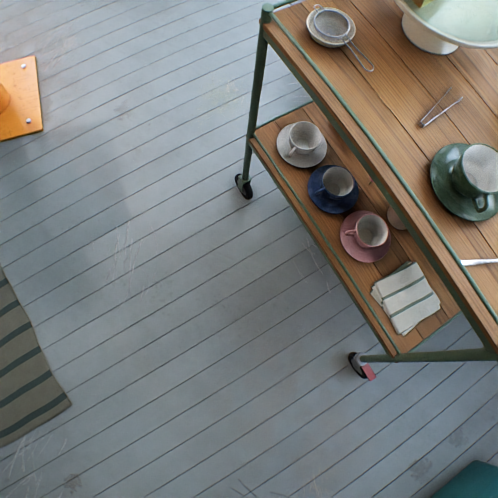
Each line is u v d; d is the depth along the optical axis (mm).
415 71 708
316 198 1063
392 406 1333
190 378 1306
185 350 1330
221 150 1537
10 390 1238
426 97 694
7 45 1598
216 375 1316
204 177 1501
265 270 1426
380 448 1291
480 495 1099
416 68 710
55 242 1388
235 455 1251
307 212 1036
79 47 1620
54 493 1168
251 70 1651
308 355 1358
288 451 1267
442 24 611
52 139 1494
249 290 1402
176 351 1326
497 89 717
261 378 1325
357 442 1291
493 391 1372
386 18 739
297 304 1403
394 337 995
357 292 1019
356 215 1058
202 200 1476
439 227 626
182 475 1220
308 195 1079
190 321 1357
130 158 1498
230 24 1713
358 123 633
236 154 1537
